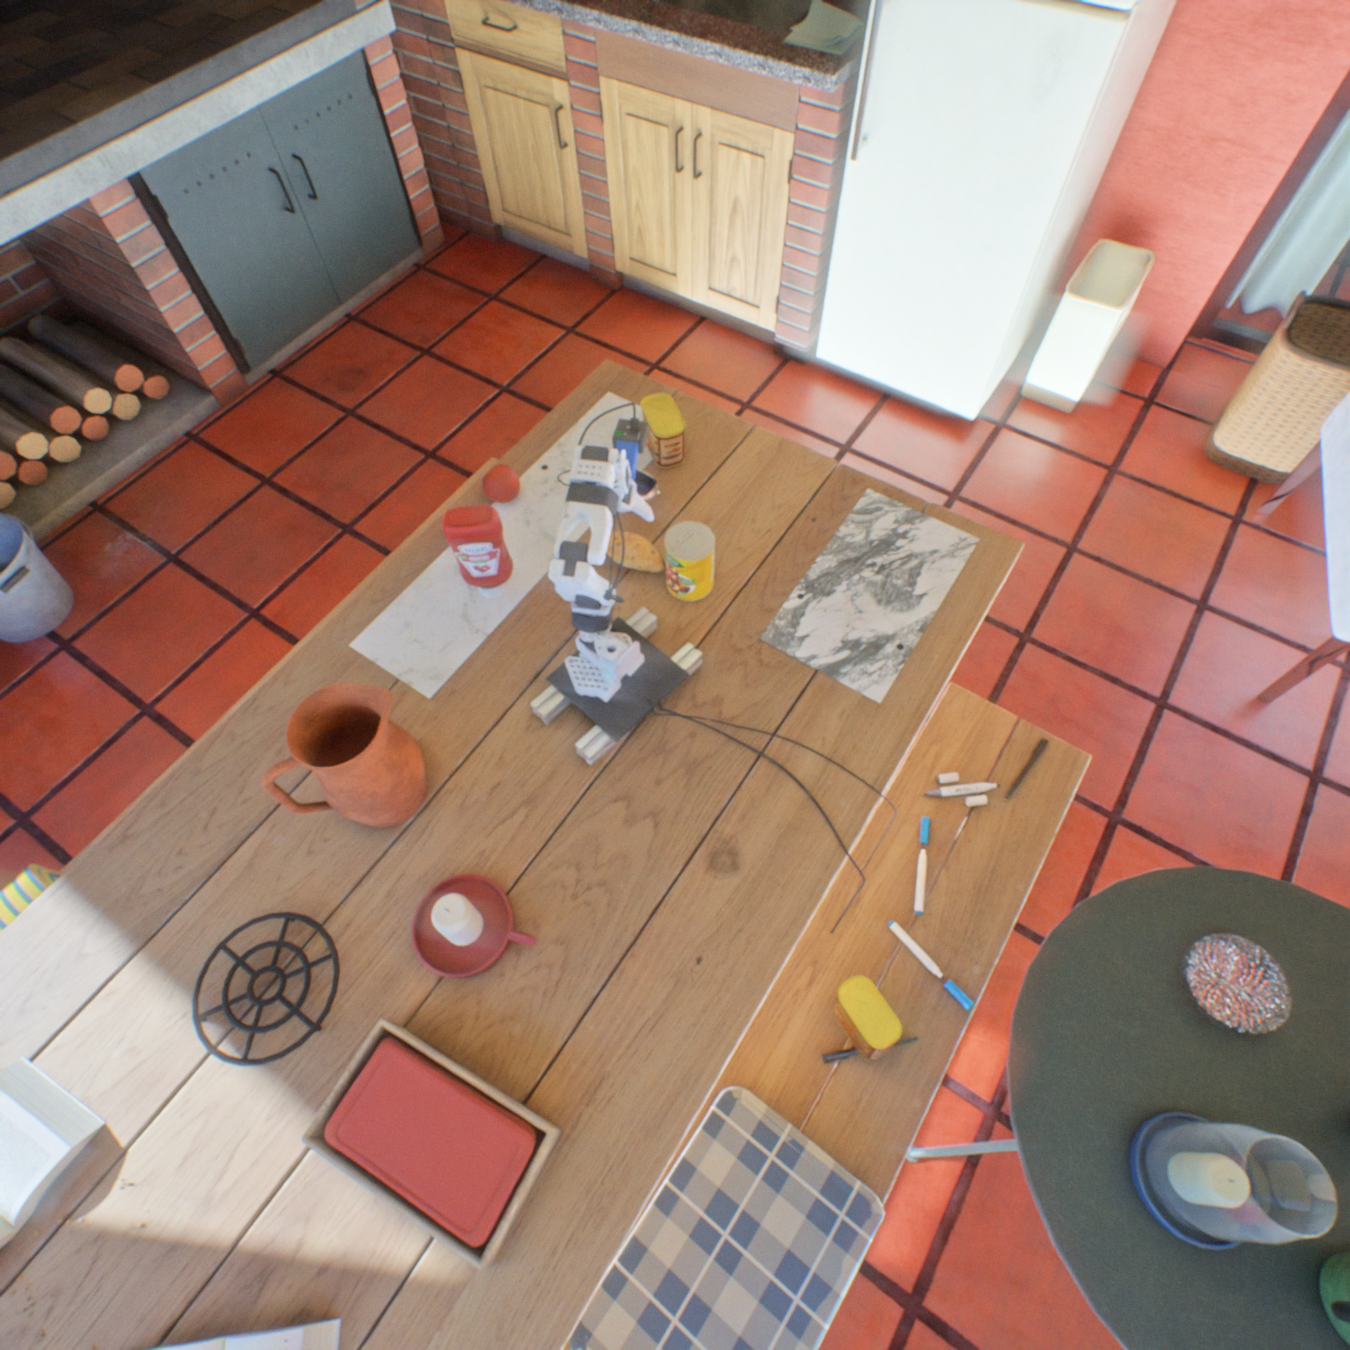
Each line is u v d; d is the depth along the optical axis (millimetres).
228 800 1118
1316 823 1833
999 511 2339
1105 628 2122
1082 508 2337
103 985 996
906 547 1313
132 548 2358
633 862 1058
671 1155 885
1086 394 2585
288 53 2284
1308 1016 983
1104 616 2141
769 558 1312
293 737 947
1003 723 1489
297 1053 949
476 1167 837
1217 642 2090
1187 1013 988
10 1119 898
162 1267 846
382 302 2936
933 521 1340
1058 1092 947
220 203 2336
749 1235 1043
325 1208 869
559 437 1468
